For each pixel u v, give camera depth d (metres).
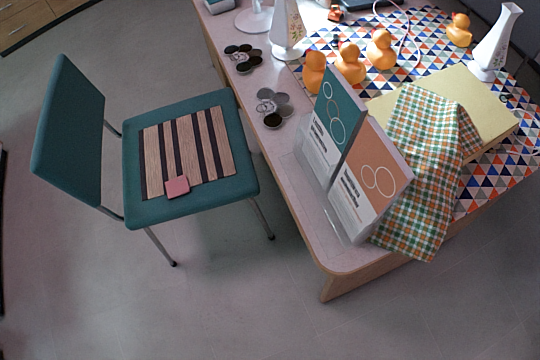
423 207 0.539
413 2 0.860
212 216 1.393
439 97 0.612
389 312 1.148
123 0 2.422
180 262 1.308
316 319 1.164
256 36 0.816
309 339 1.131
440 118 0.581
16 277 1.312
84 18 2.392
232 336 1.157
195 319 1.196
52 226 1.435
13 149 1.731
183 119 1.046
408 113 0.597
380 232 0.545
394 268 1.204
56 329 1.185
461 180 0.578
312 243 0.552
